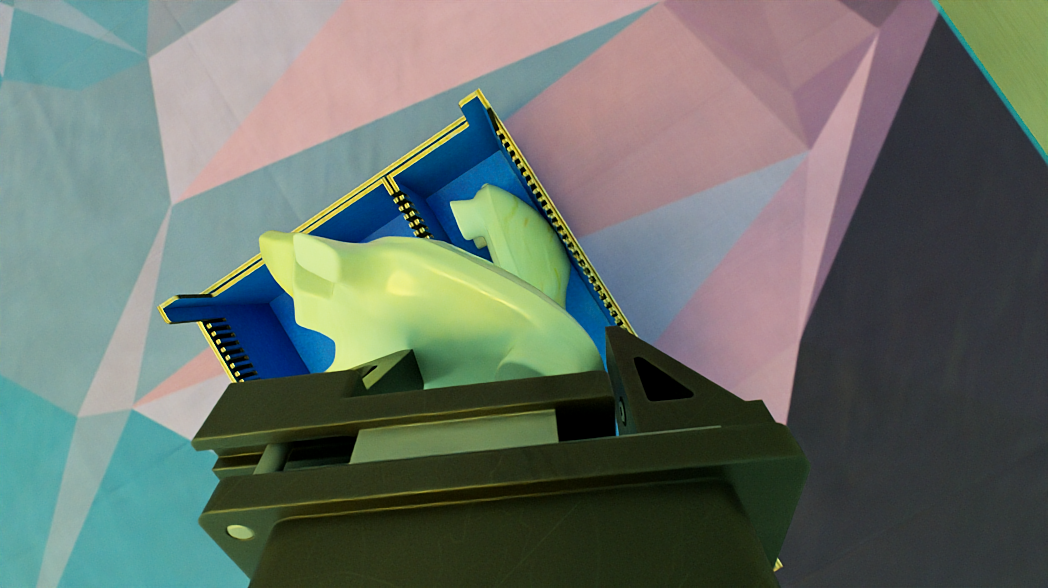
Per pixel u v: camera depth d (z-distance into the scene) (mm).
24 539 400
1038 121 772
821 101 335
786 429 81
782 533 89
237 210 379
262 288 337
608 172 350
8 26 399
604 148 350
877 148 332
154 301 387
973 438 327
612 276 350
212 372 382
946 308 328
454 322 144
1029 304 323
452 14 361
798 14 336
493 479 79
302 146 374
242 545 88
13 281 399
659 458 78
